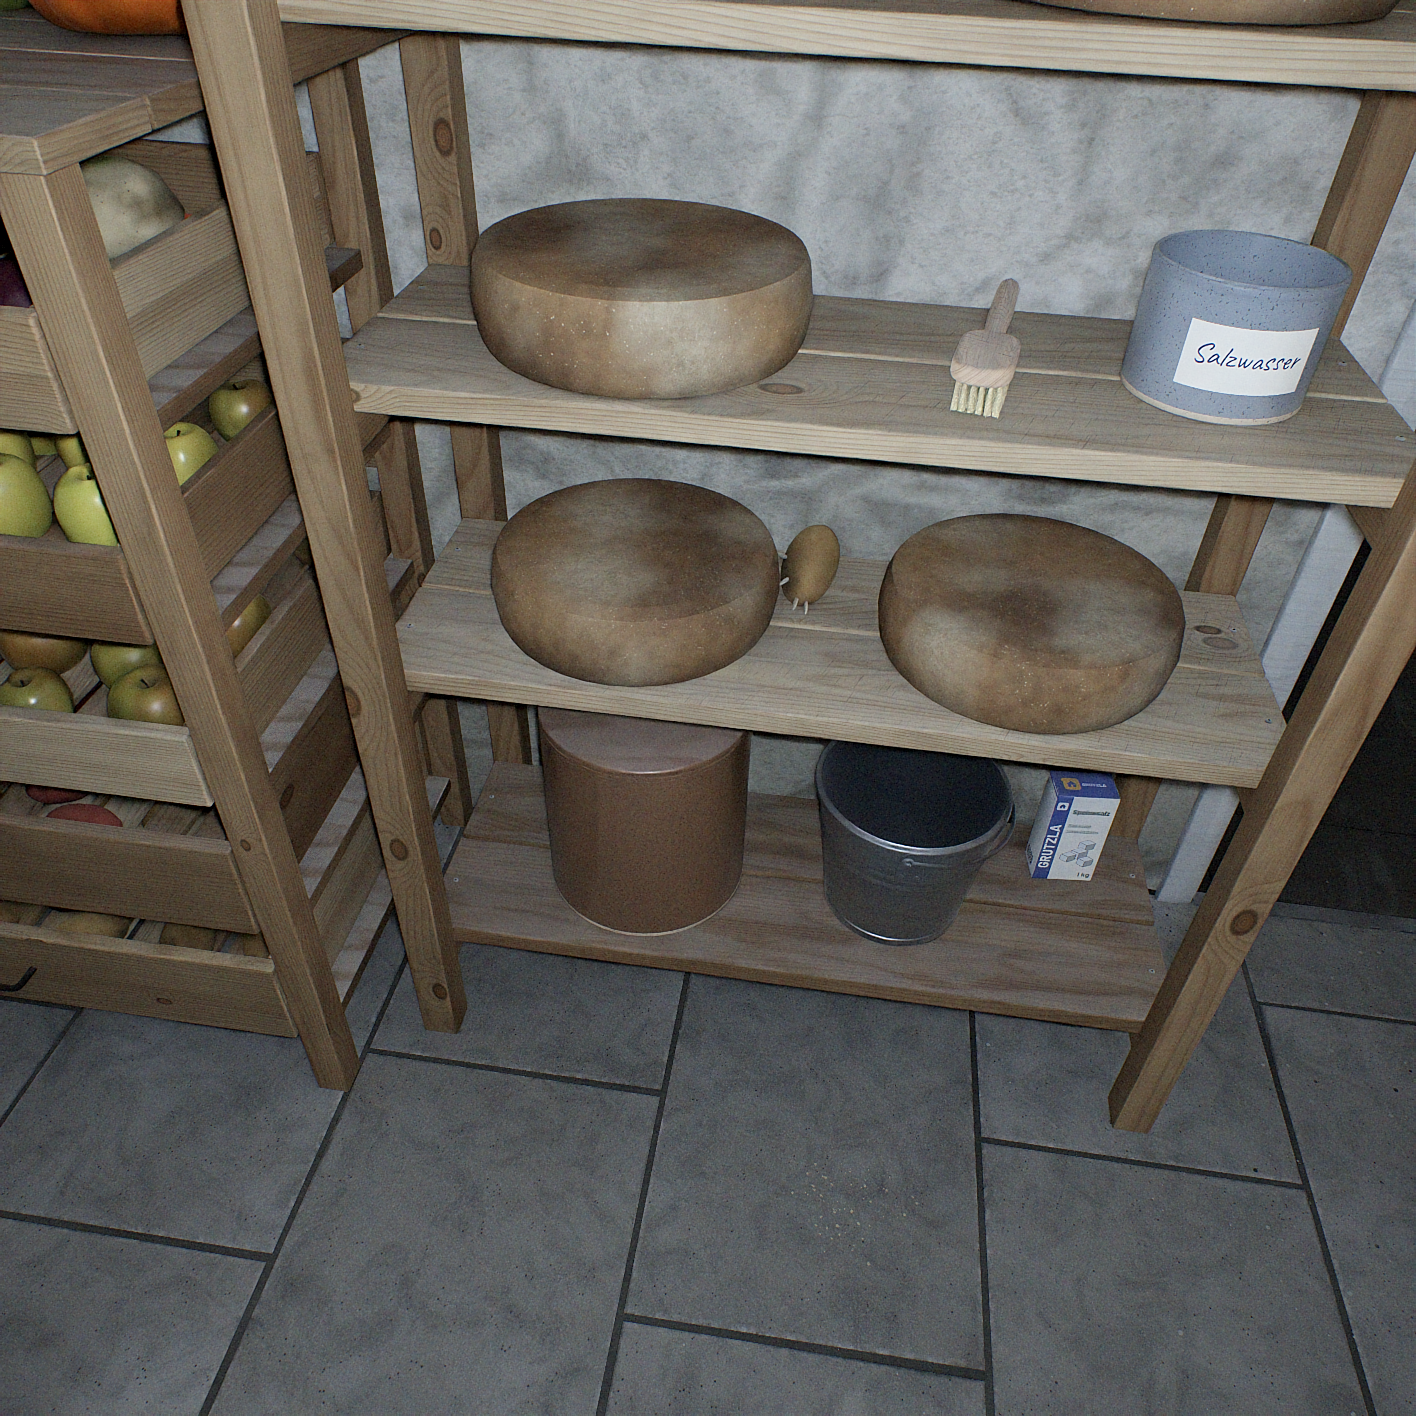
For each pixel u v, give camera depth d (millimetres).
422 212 1110
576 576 1082
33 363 762
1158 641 1032
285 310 820
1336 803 1809
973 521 1192
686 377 876
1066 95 1021
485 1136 1313
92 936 1230
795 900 1402
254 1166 1275
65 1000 1300
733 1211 1252
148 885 1131
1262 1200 1283
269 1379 1106
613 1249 1217
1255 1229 1256
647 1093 1366
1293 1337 1168
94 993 1281
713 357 872
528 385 910
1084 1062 1418
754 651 1139
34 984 1287
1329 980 1532
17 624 923
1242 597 1314
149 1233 1215
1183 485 858
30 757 1029
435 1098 1348
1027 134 1038
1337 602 2280
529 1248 1214
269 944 1171
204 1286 1172
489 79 1077
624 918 1329
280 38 737
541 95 1083
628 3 705
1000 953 1347
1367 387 965
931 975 1318
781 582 1173
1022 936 1369
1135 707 1045
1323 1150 1334
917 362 983
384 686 1048
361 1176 1270
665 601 1053
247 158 754
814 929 1367
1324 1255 1239
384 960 1505
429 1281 1183
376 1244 1211
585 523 1161
